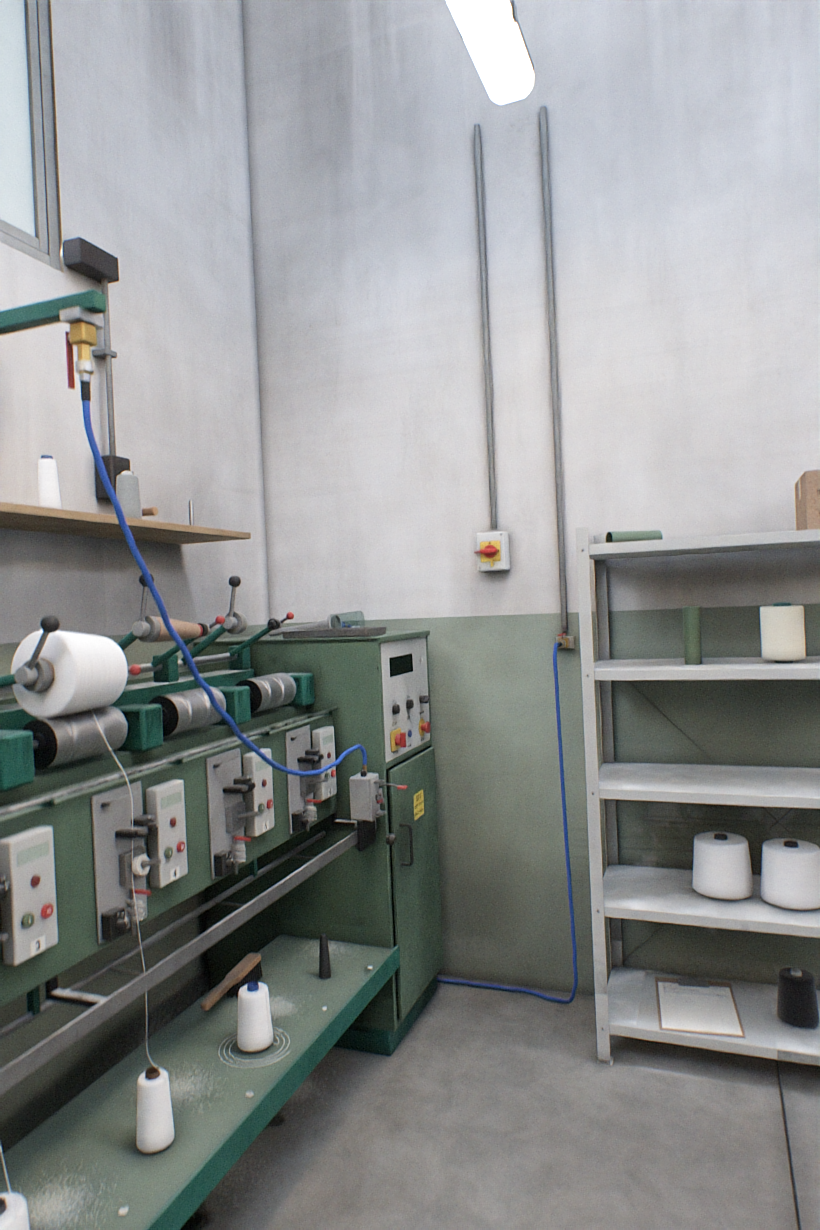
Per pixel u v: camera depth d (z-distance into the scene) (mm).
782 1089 2148
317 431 3024
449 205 2814
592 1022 2528
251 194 3104
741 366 2483
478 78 2765
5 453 1978
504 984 2803
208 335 2808
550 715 2726
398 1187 1849
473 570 2814
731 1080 2197
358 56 2926
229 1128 1578
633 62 2577
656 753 2603
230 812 1865
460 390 2815
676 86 2532
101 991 2211
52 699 1505
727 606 2514
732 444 2497
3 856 1281
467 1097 2174
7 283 2003
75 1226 1341
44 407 2100
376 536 2946
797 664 2184
